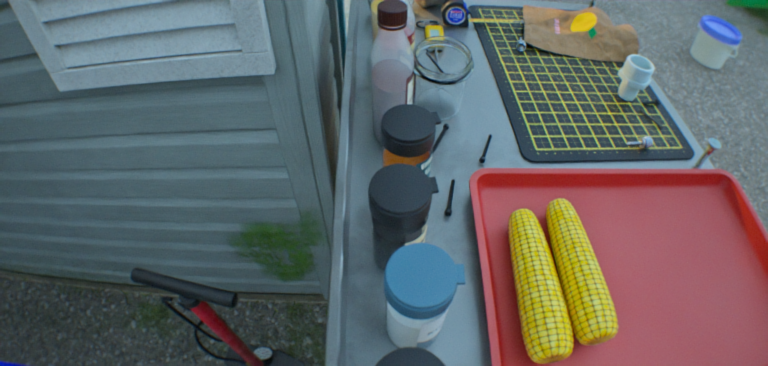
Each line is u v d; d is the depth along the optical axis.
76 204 0.890
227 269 1.119
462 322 0.385
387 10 0.419
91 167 0.782
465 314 0.390
